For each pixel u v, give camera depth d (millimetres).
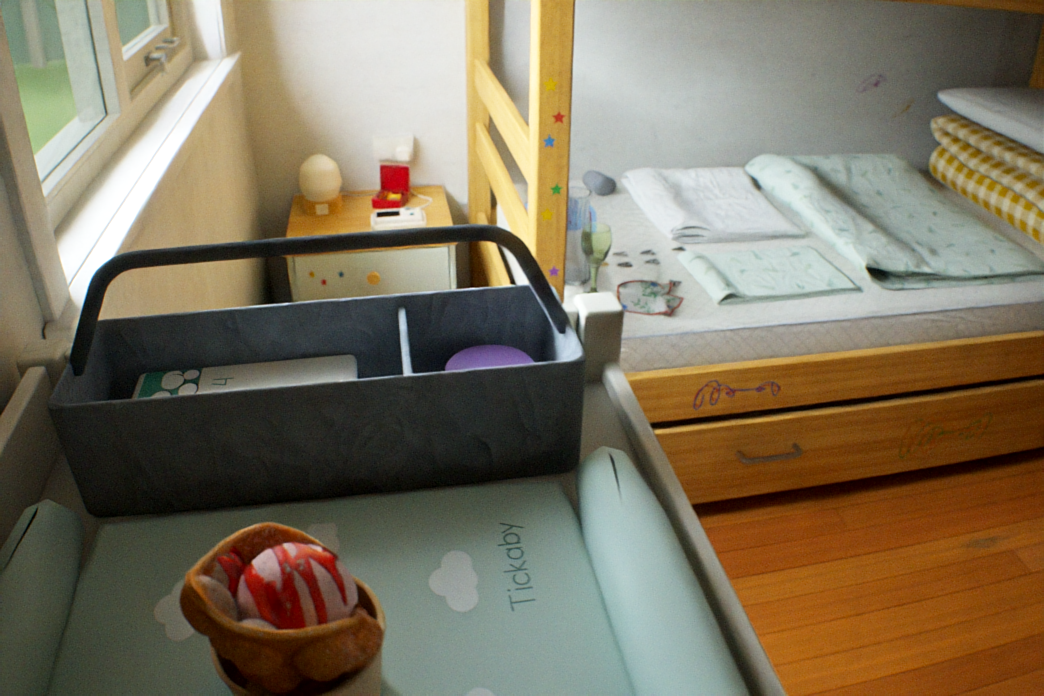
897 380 1765
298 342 689
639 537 514
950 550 1775
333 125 2211
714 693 413
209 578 370
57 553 498
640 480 569
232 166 1891
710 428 1724
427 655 471
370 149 2267
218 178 1712
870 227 1907
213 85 1589
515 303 708
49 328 750
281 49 2075
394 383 580
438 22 2117
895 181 2306
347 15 2062
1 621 436
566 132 1310
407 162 2308
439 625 491
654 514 536
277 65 2095
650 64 2283
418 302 690
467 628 490
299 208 2187
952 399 1829
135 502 593
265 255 573
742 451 1778
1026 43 2445
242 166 2036
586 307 742
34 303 736
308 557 392
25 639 433
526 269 618
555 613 500
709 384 1664
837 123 2486
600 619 496
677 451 1740
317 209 2123
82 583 507
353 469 613
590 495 563
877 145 2553
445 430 610
